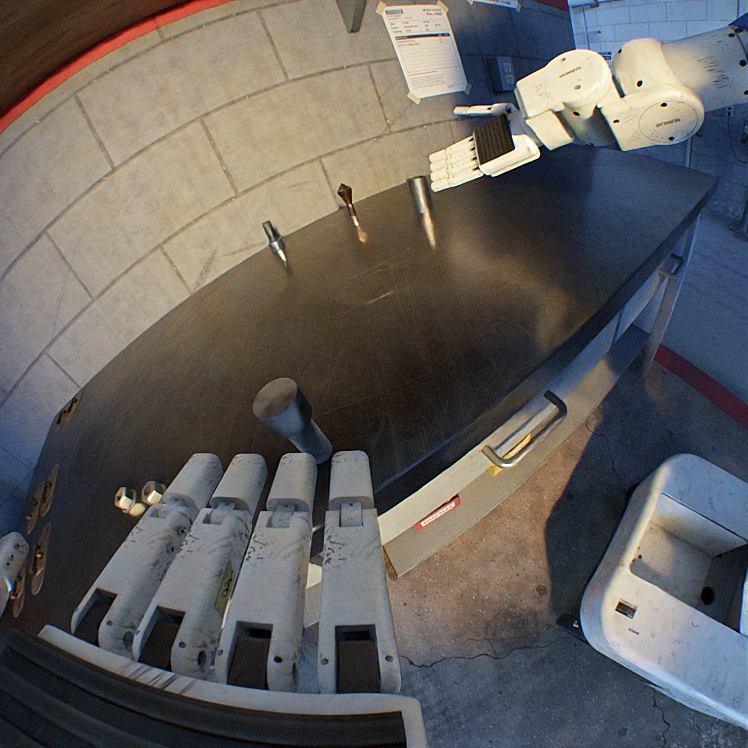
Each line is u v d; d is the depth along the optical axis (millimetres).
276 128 489
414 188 450
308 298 378
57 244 368
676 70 94
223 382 315
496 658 598
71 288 432
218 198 523
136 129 344
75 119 257
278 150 523
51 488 300
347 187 471
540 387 231
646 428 880
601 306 226
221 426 268
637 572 472
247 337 362
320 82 459
